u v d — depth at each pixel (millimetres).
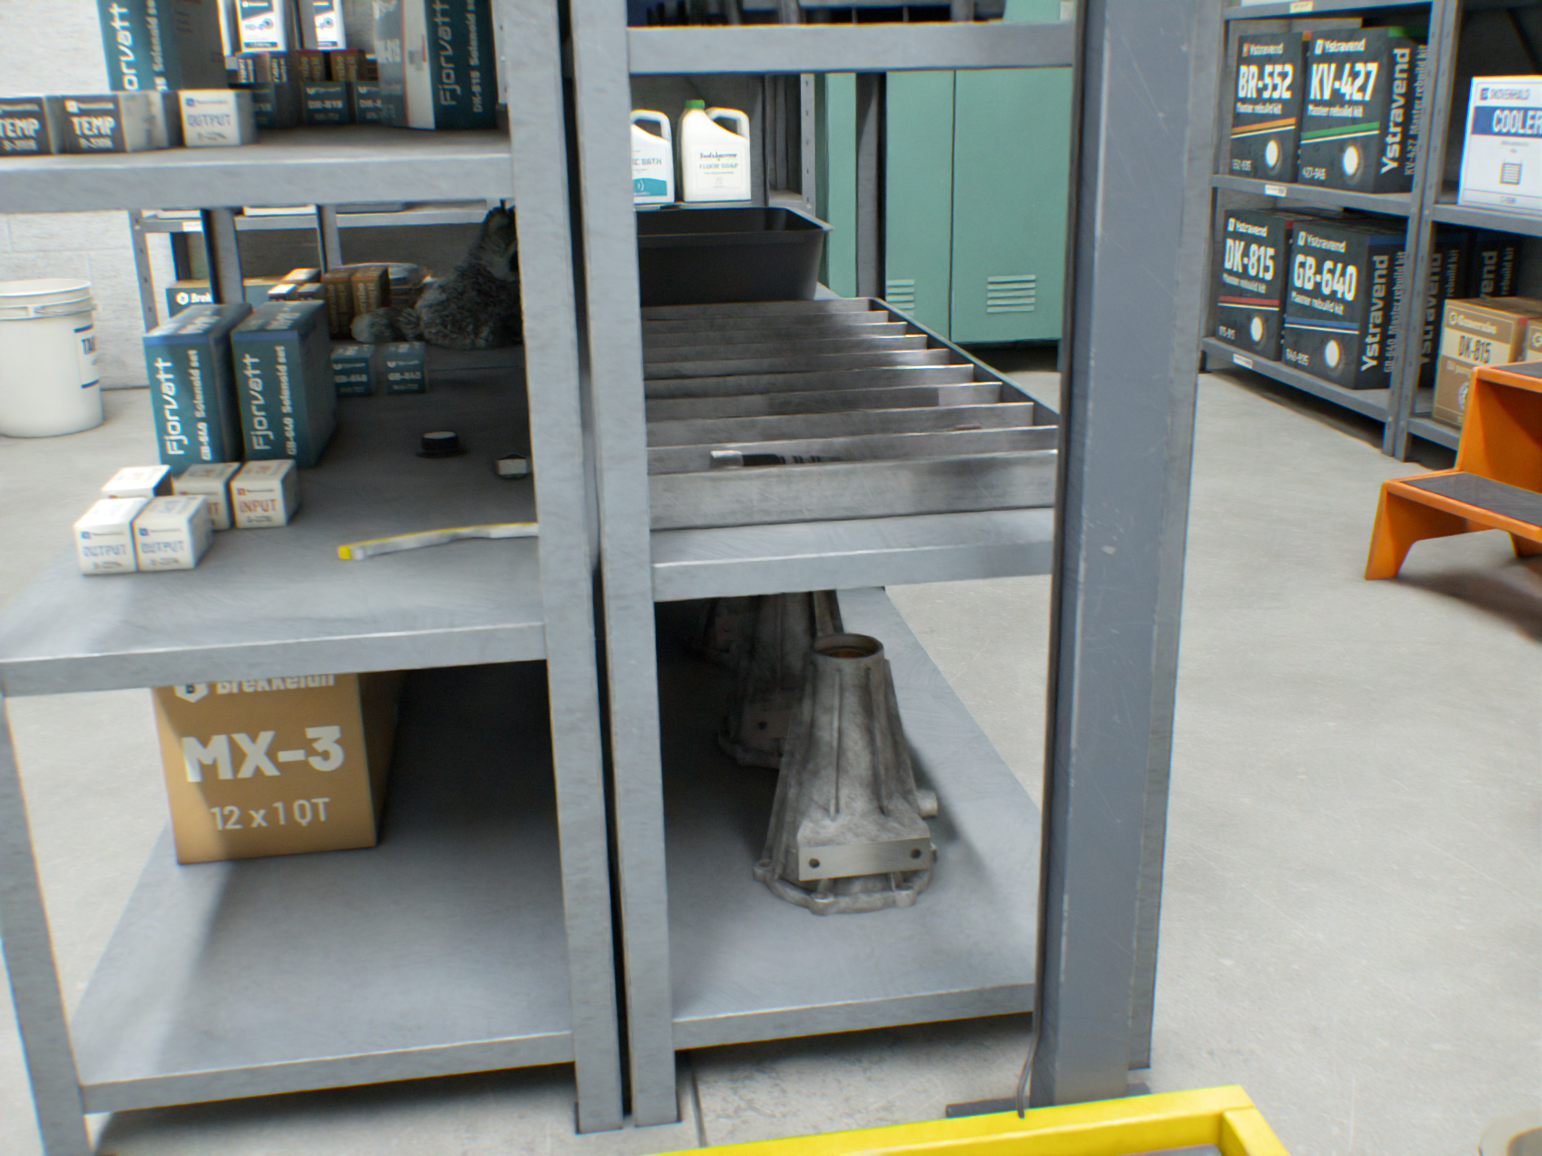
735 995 1292
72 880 1702
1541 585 2566
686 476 1195
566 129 1460
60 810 1868
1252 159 4062
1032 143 4208
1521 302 3184
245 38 3843
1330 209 4516
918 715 1848
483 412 1861
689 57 1027
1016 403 1441
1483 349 3119
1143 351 1006
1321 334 3766
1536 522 2297
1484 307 3130
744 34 1028
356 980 1324
